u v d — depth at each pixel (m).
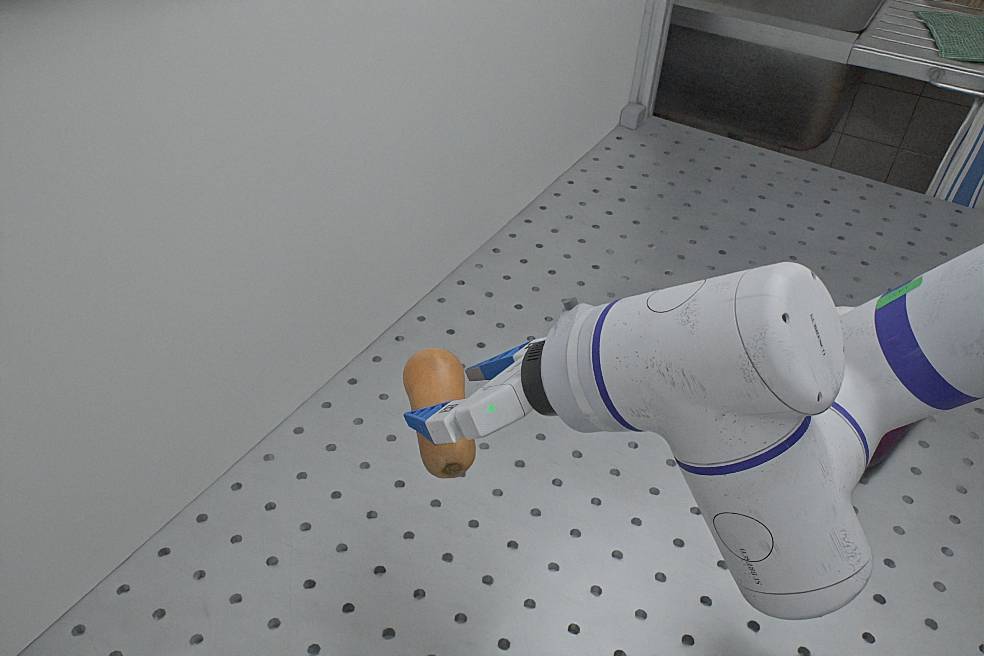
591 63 1.457
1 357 0.663
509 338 1.176
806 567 0.585
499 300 1.241
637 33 1.595
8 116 0.596
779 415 0.539
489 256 1.325
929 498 0.996
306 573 0.877
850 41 1.678
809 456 0.573
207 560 0.884
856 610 0.877
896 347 0.616
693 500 0.975
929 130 2.256
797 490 0.570
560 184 1.504
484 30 1.107
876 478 1.015
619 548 0.919
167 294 0.789
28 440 0.715
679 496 0.978
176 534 0.906
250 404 0.965
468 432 0.664
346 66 0.891
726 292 0.541
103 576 0.860
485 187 1.279
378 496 0.957
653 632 0.845
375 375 1.107
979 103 1.578
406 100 1.011
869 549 0.616
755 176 1.558
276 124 0.831
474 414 0.656
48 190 0.644
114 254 0.719
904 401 0.630
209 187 0.785
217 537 0.906
